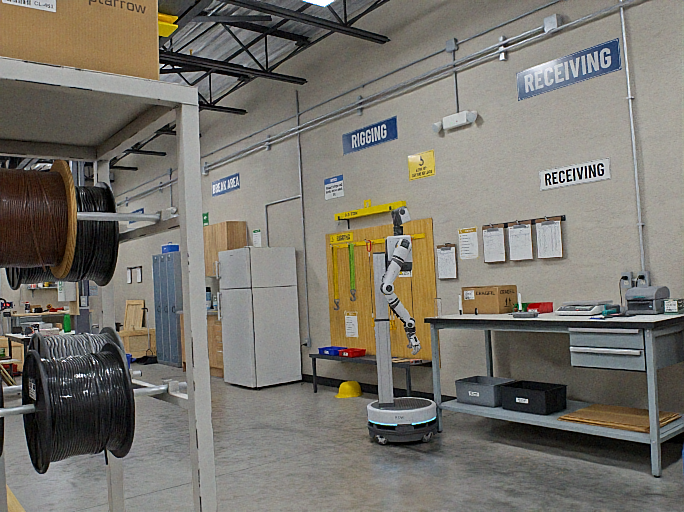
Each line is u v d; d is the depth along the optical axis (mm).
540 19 4765
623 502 3035
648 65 4098
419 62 5831
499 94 5100
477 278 5328
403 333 6061
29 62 1147
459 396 4719
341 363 6884
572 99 4566
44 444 1221
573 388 4605
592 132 4444
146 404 6466
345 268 6776
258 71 6807
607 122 4349
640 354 3429
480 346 5314
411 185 5952
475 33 5285
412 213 5949
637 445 3999
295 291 7448
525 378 4949
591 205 4465
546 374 4792
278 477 3790
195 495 1326
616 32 4272
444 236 5625
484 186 5248
